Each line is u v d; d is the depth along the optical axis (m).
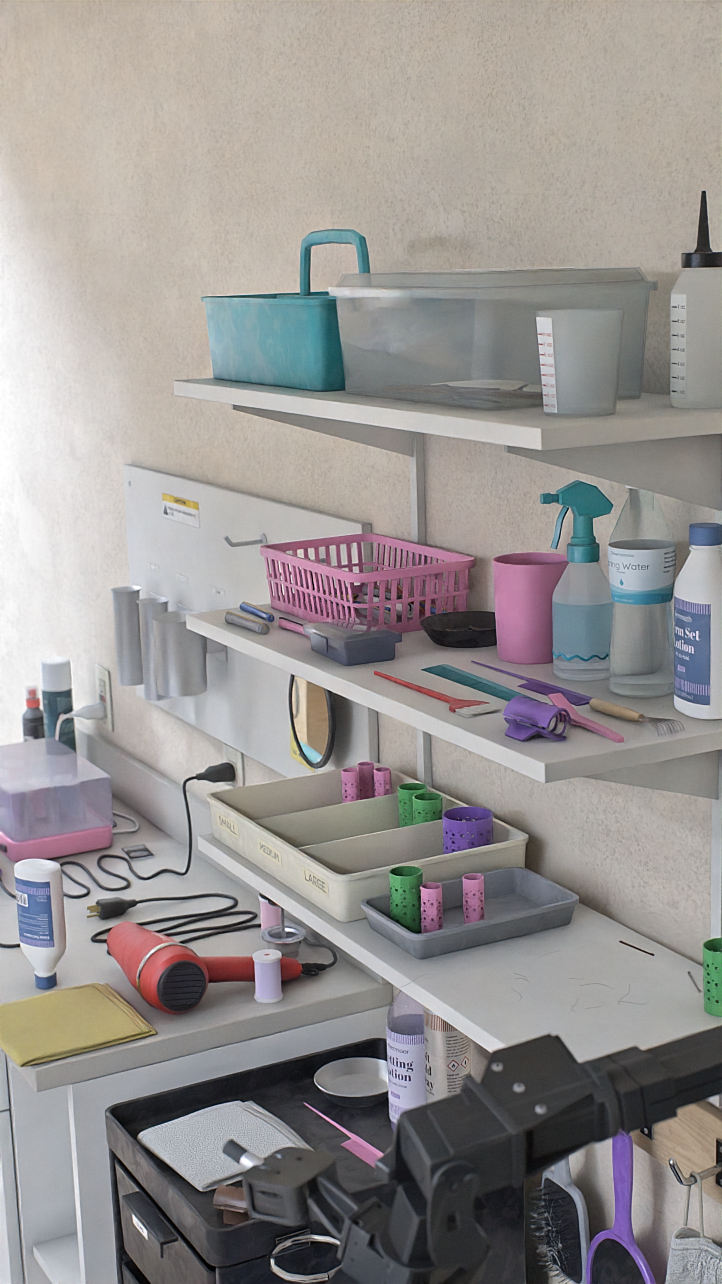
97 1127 2.275
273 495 2.589
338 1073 2.326
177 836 3.057
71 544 3.412
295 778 2.297
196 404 2.795
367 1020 2.439
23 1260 2.571
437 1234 1.019
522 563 1.931
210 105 2.610
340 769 2.328
